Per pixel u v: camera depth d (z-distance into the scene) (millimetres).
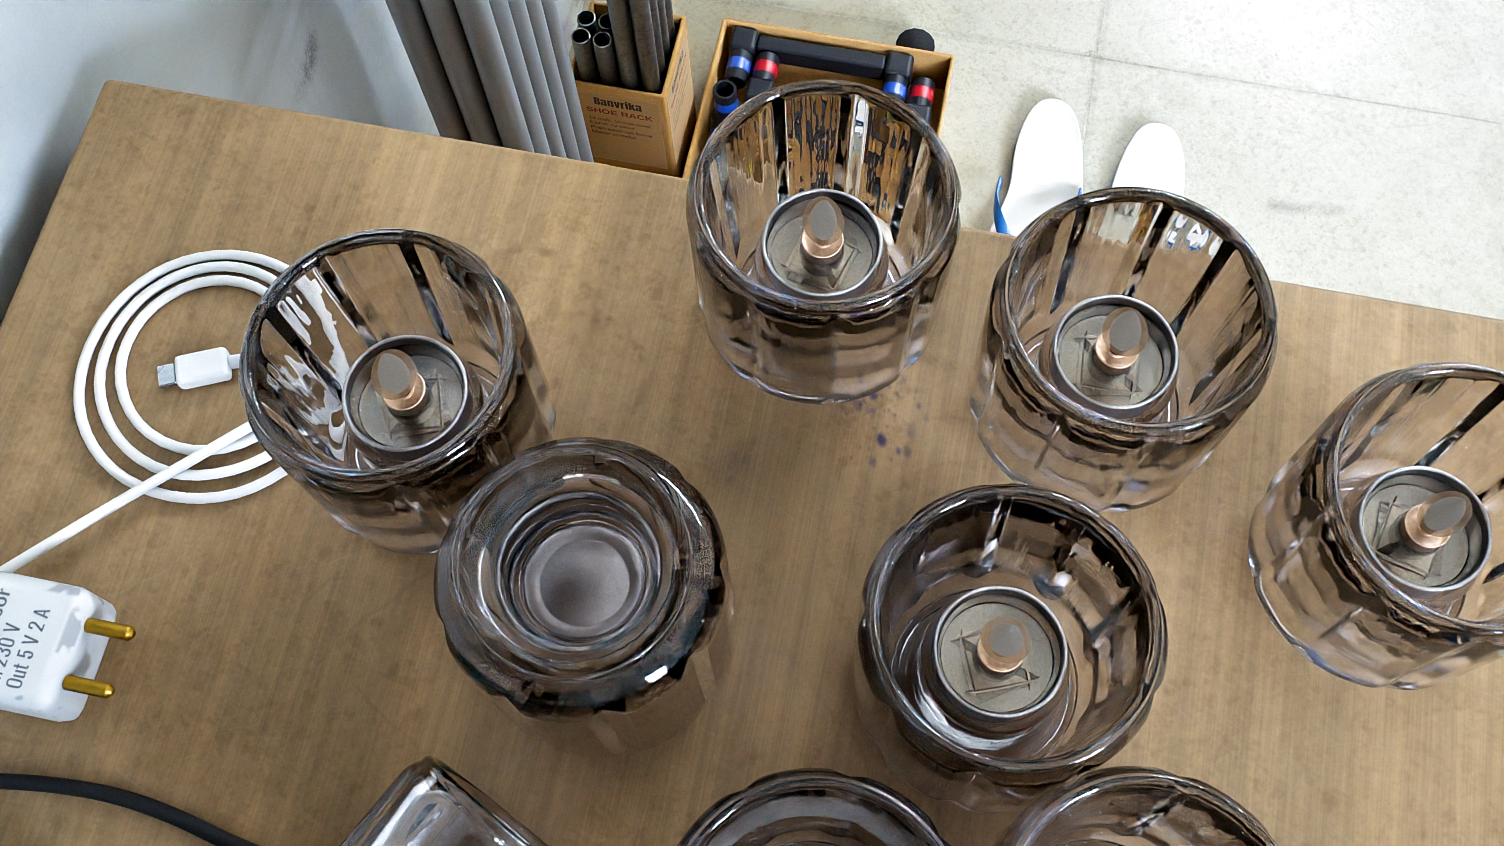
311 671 496
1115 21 1475
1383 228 1387
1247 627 495
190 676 496
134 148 570
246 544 512
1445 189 1401
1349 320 535
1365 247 1380
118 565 510
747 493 515
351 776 483
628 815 477
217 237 555
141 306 545
